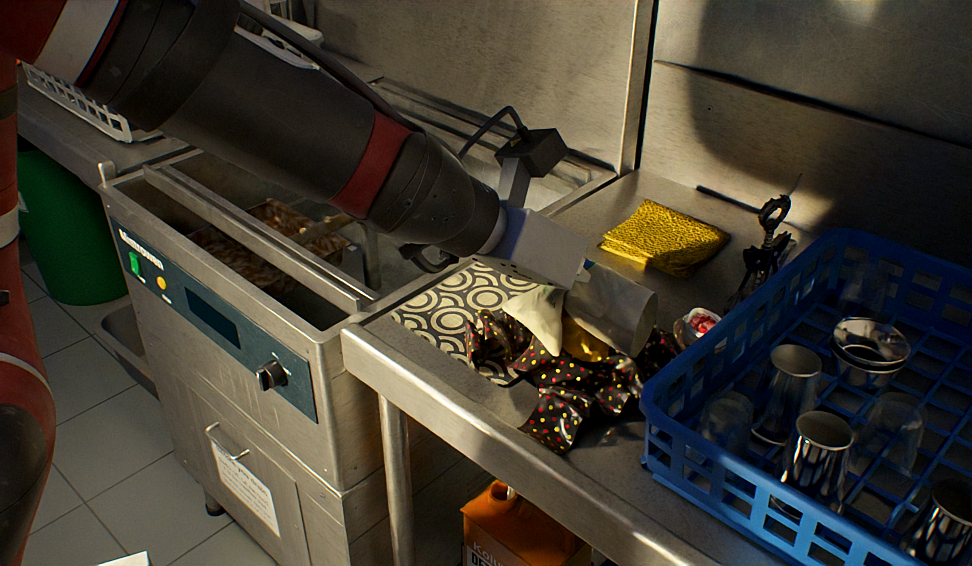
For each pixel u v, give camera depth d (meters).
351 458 1.263
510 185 0.882
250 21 0.574
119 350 2.180
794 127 1.268
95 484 2.026
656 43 1.400
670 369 0.907
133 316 2.366
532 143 0.878
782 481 0.852
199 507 1.966
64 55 0.513
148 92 0.535
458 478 1.521
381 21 1.793
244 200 1.704
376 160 0.623
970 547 0.740
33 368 0.705
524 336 1.075
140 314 1.615
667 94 1.403
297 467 1.361
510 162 0.890
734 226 1.342
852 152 1.221
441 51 1.699
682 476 0.878
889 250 1.115
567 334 1.034
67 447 2.128
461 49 1.656
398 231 0.670
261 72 0.564
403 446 1.216
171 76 0.533
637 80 1.421
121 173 1.568
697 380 0.967
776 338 1.096
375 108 0.693
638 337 0.987
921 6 1.095
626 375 1.017
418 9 1.695
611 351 1.050
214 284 1.282
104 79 0.525
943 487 0.761
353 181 0.621
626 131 1.461
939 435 0.960
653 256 1.248
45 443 0.666
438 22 1.670
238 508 1.698
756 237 1.314
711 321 1.055
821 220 1.301
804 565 0.807
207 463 1.712
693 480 0.908
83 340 2.484
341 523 1.327
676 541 0.816
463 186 0.685
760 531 0.829
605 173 1.504
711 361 0.977
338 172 0.609
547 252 0.863
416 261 0.811
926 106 1.142
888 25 1.133
